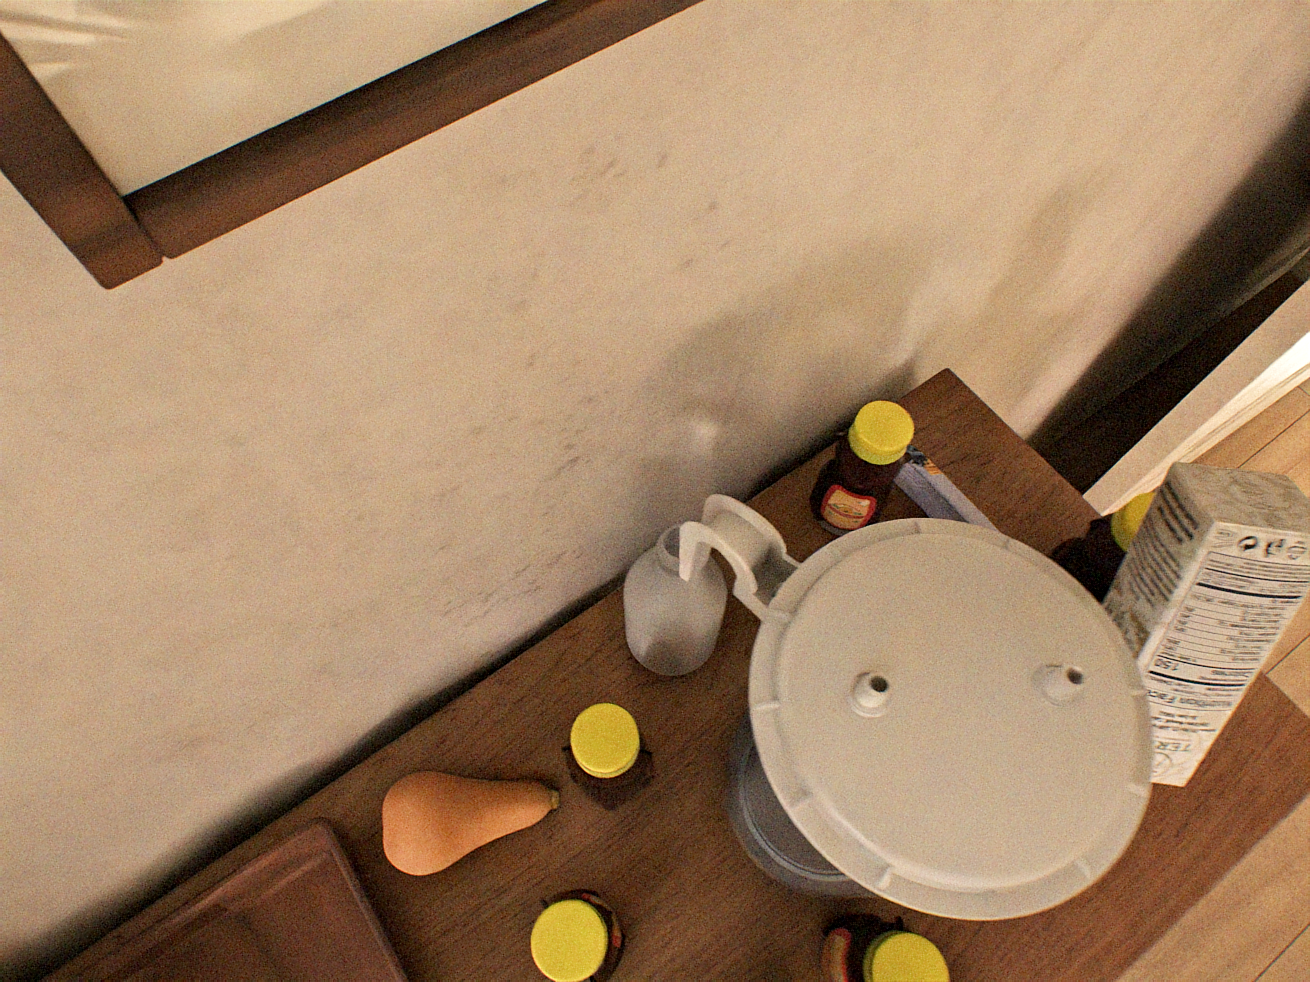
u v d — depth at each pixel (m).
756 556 0.424
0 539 0.309
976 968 0.613
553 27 0.265
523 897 0.633
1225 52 0.682
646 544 0.742
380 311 0.337
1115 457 1.742
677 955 0.617
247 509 0.380
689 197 0.402
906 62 0.425
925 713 0.367
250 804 0.647
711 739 0.679
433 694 0.706
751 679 0.393
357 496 0.424
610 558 0.714
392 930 0.624
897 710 0.368
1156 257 1.090
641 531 0.710
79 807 0.492
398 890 0.635
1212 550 0.497
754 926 0.624
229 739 0.542
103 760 0.469
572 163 0.339
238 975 0.607
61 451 0.296
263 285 0.294
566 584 0.698
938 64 0.444
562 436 0.504
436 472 0.451
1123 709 0.374
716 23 0.328
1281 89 0.855
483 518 0.522
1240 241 1.365
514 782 0.640
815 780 0.363
